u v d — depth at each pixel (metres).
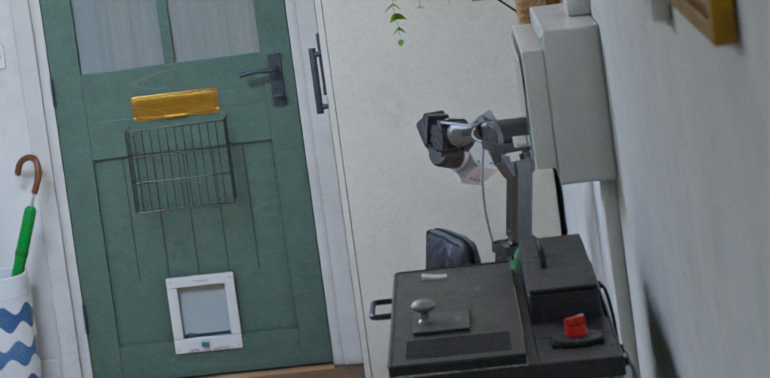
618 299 3.763
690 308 2.634
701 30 1.918
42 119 7.653
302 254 7.563
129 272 7.681
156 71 7.591
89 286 7.697
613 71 3.442
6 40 7.672
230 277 7.603
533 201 6.214
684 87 2.357
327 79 6.281
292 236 7.563
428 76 6.231
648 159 2.976
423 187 6.261
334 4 6.257
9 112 7.693
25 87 7.653
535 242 3.447
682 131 2.444
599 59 3.645
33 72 7.643
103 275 7.685
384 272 6.301
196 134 7.587
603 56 3.637
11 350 7.489
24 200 7.712
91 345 7.714
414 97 6.243
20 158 7.621
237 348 7.630
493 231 6.240
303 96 7.512
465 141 4.752
